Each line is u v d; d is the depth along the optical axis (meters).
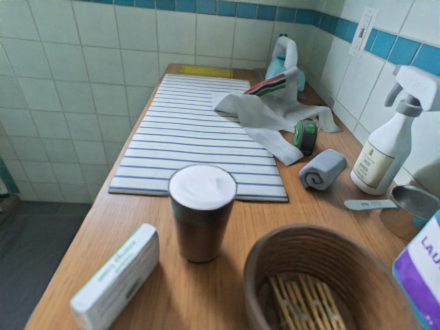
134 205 0.399
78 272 0.304
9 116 1.192
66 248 1.284
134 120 1.219
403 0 0.522
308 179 0.451
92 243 0.338
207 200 0.257
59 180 1.431
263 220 0.398
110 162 1.364
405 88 0.395
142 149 0.515
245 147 0.556
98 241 0.341
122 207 0.393
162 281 0.305
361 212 0.431
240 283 0.311
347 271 0.293
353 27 0.696
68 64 1.058
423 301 0.285
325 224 0.402
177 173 0.290
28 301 1.076
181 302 0.287
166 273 0.313
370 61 0.613
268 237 0.276
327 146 0.603
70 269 0.307
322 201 0.445
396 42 0.532
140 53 1.039
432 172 0.431
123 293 0.264
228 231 0.374
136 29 0.986
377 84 0.583
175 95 0.757
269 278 0.293
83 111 1.185
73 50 1.026
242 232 0.375
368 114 0.609
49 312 0.268
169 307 0.282
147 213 0.388
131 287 0.276
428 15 0.461
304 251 0.312
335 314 0.265
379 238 0.389
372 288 0.268
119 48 1.027
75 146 1.299
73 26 0.975
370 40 0.619
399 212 0.380
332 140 0.630
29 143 1.283
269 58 1.062
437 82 0.352
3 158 1.333
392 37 0.545
